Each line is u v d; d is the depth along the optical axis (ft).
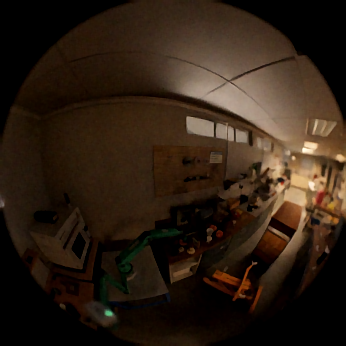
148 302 1.915
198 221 3.994
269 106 2.327
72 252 1.290
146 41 0.717
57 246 0.943
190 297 2.259
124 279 1.492
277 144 8.737
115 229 3.440
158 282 1.731
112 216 3.311
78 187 2.615
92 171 2.765
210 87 2.296
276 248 2.598
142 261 2.413
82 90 1.545
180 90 2.624
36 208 1.151
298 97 0.926
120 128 2.866
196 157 3.989
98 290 1.137
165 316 1.244
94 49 0.494
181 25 0.402
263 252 3.217
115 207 3.306
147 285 1.591
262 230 5.679
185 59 1.264
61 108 1.689
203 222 3.781
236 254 4.369
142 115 3.037
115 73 1.427
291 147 9.419
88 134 2.464
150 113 3.119
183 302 2.010
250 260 3.580
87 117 2.302
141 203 3.674
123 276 1.576
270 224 3.354
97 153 2.732
